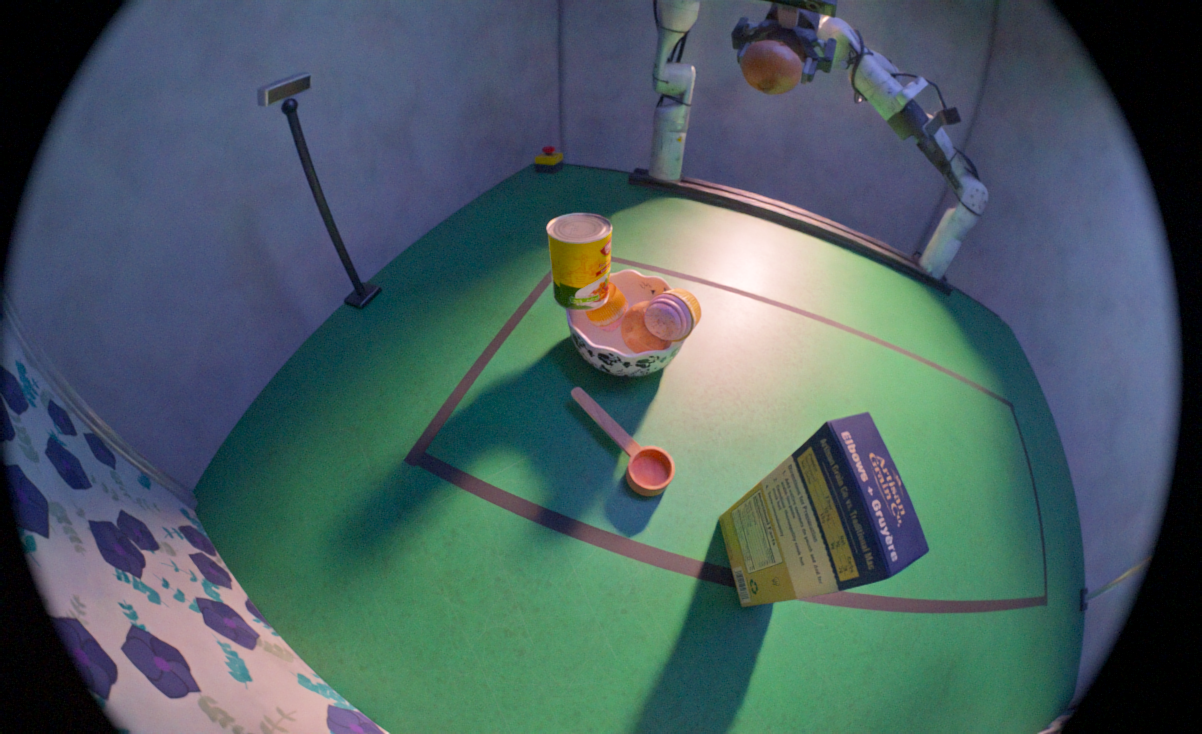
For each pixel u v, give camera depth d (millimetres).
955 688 138
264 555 272
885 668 199
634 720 211
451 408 427
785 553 213
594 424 418
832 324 551
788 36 260
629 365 411
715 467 381
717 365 481
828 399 443
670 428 415
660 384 458
